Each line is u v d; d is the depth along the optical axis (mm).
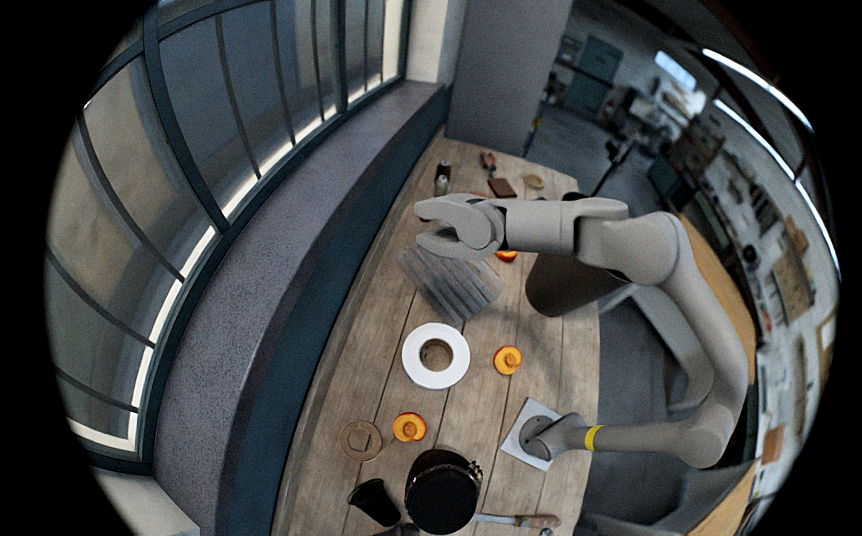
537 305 686
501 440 515
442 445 499
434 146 1016
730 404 103
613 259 216
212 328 242
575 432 360
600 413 1335
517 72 899
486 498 434
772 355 727
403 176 792
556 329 685
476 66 924
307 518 344
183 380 194
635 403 1373
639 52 2563
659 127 3696
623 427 260
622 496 982
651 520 791
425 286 707
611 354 1572
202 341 229
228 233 296
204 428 173
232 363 227
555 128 3552
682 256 153
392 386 558
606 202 222
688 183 2556
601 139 3835
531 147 2948
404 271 724
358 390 542
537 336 667
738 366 95
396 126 527
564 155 3014
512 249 302
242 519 184
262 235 327
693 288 145
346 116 519
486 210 292
